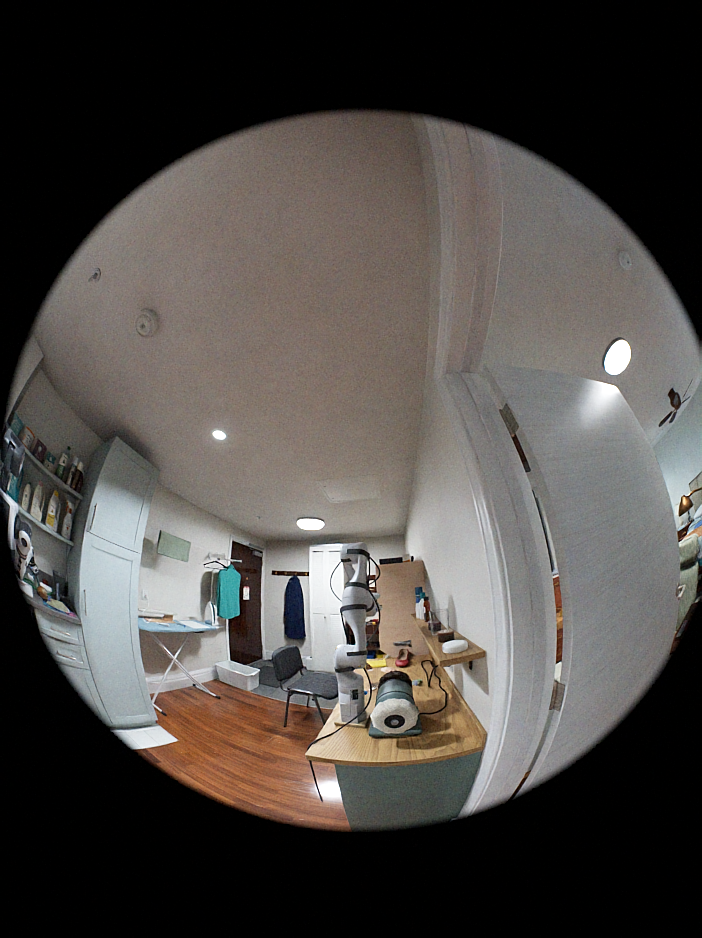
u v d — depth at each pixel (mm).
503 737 150
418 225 366
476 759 158
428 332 727
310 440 1296
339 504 2227
